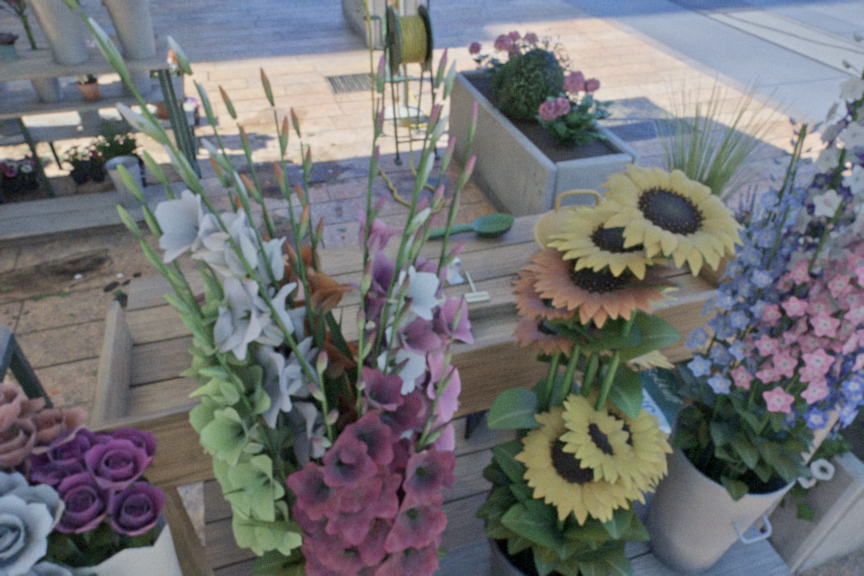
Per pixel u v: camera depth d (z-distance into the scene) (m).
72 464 0.613
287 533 0.660
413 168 3.332
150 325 1.162
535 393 0.896
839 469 1.347
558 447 0.779
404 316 0.509
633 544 1.233
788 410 0.800
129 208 2.727
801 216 0.780
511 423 0.788
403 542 0.623
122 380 0.999
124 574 0.651
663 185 0.611
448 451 0.642
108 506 0.595
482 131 2.989
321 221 0.650
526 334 0.760
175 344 1.122
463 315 0.619
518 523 0.878
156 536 0.777
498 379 1.000
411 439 0.707
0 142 2.864
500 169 2.860
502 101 2.871
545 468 0.769
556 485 0.757
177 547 1.036
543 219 1.326
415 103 4.120
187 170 0.409
